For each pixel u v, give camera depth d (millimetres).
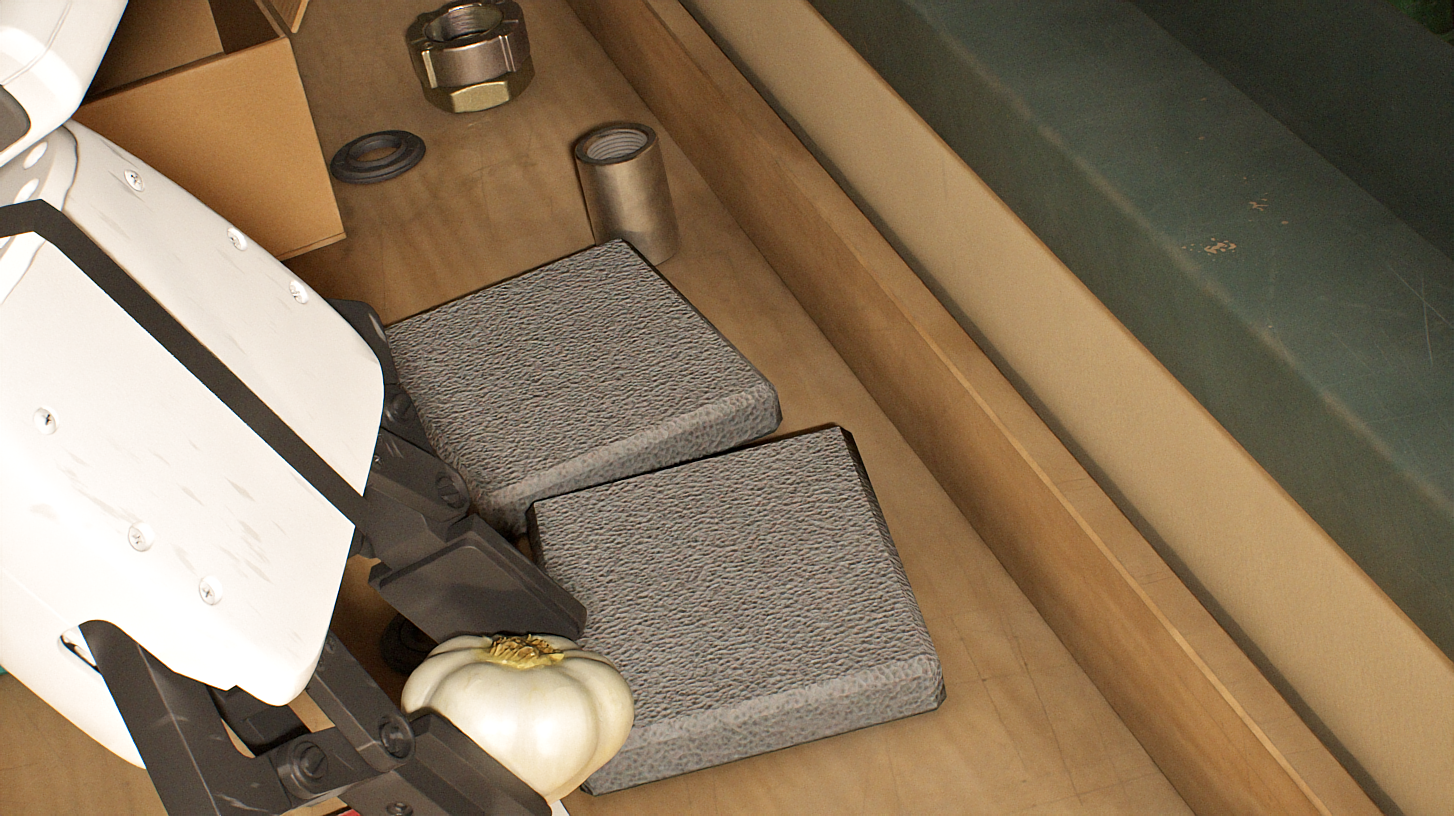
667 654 941
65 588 543
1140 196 780
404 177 1320
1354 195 760
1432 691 700
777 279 1177
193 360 559
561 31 1422
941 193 973
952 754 907
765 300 1165
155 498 547
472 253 1246
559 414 1079
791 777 912
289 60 1233
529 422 1078
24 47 475
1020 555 956
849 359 1103
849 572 960
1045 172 832
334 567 584
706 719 912
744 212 1201
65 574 540
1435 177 759
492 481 1049
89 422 541
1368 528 684
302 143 1252
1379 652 725
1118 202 782
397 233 1275
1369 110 796
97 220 563
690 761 916
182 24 1457
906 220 1028
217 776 555
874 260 1033
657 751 912
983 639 953
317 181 1262
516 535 1050
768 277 1180
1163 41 855
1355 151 779
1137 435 855
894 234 1051
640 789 921
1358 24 840
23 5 477
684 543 993
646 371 1093
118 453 544
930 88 916
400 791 597
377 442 622
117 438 545
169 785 556
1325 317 713
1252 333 716
